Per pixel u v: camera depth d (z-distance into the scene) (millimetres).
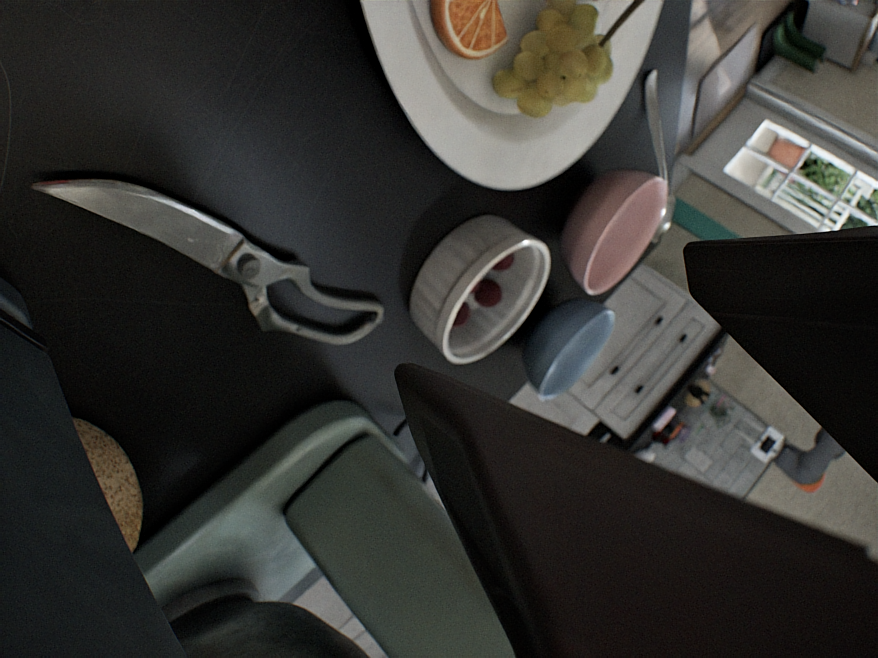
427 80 279
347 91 277
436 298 396
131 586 133
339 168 303
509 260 428
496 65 330
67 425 170
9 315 185
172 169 235
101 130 202
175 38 204
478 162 343
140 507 270
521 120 371
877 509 2064
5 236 194
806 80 3435
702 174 3194
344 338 376
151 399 297
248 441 380
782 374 107
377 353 431
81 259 225
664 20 448
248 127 250
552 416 2068
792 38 3442
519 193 442
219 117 237
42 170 193
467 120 319
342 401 413
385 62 251
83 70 185
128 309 256
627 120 500
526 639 66
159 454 324
